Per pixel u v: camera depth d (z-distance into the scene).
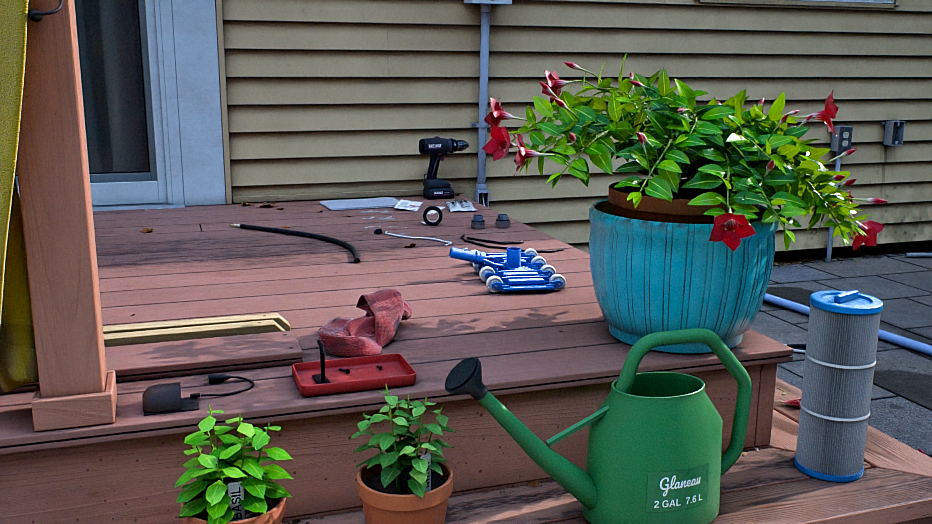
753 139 1.631
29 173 1.283
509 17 3.628
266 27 3.345
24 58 1.211
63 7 1.251
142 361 1.594
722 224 1.435
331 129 3.492
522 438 1.432
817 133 4.235
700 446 1.465
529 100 3.729
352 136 3.537
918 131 4.424
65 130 1.286
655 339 1.477
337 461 1.533
